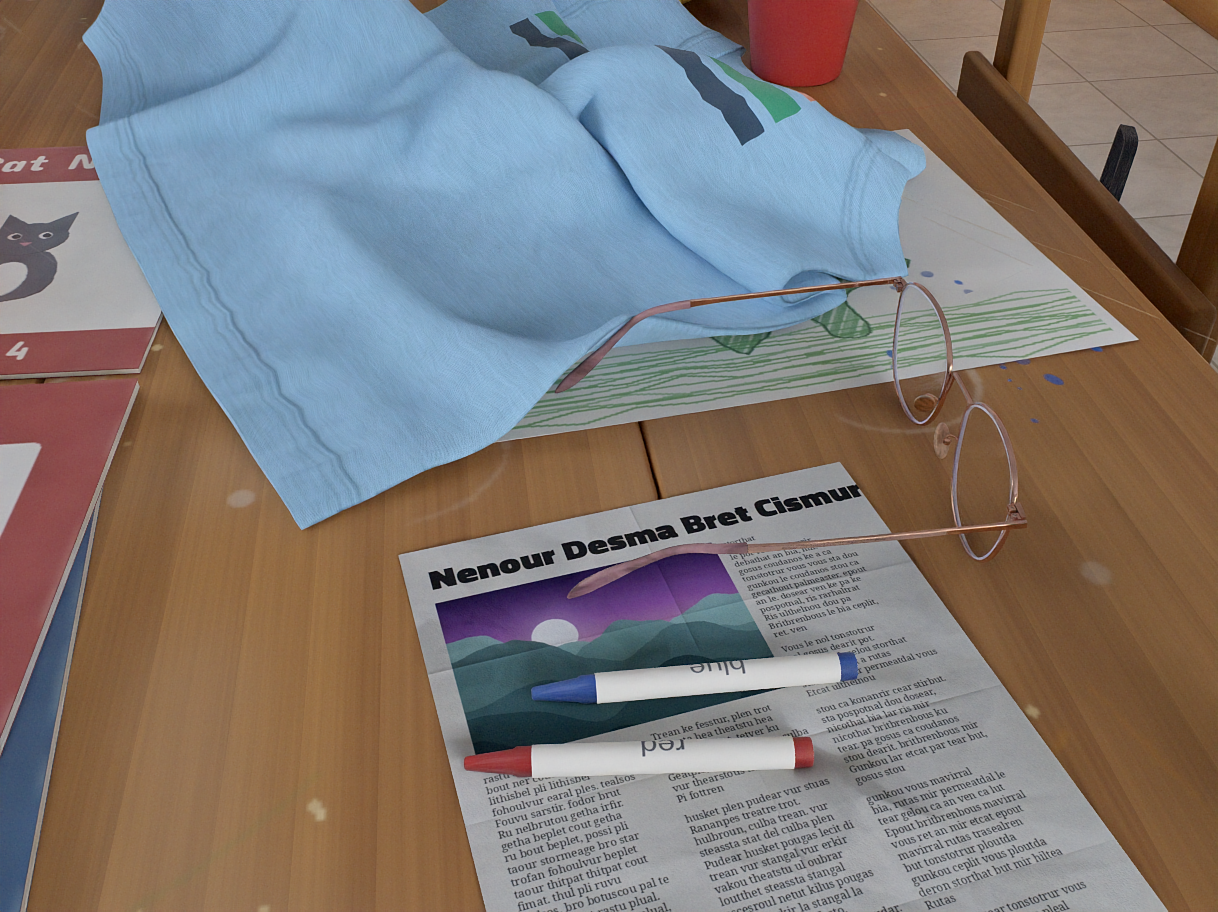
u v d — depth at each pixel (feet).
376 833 0.994
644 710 1.088
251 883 0.959
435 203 1.838
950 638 1.151
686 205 1.702
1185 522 1.280
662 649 1.145
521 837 0.986
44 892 0.955
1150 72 8.679
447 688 1.110
